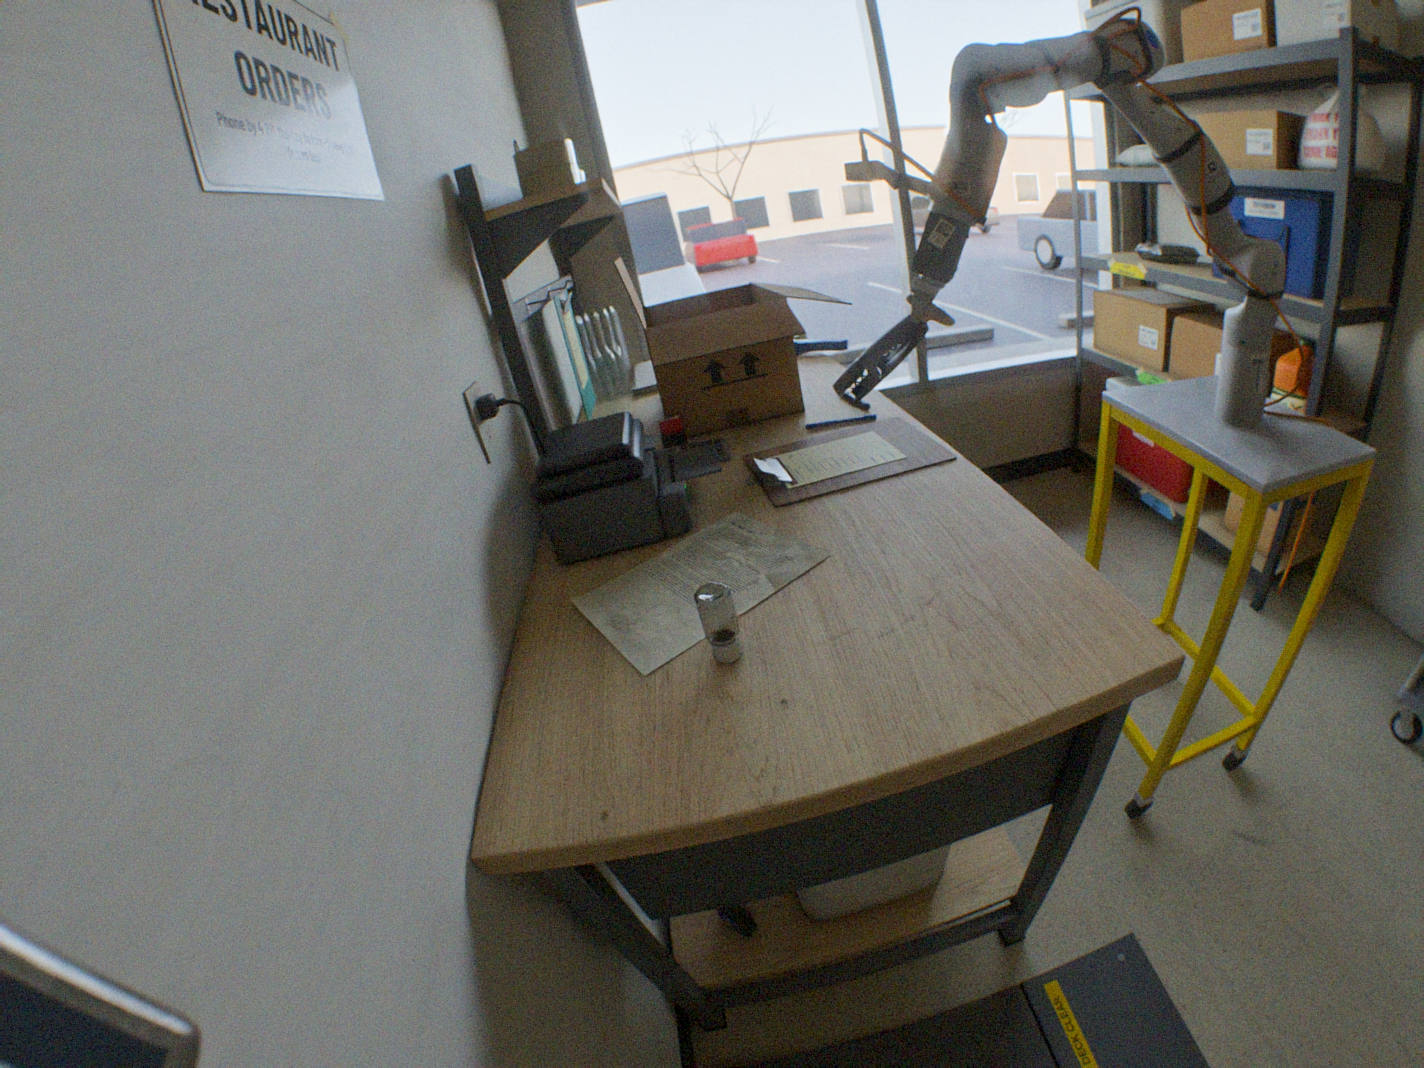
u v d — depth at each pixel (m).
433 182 0.723
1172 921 0.858
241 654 0.270
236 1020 0.167
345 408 0.447
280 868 0.244
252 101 0.300
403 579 0.502
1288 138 0.990
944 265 0.587
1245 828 0.957
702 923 0.969
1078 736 0.620
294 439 0.365
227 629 0.263
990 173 0.525
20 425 0.140
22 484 0.141
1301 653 1.292
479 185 0.823
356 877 0.306
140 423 0.215
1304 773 0.996
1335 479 0.655
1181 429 0.821
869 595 0.687
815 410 1.259
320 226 0.417
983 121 0.494
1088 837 1.095
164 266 0.231
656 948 0.696
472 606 0.650
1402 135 0.796
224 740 0.237
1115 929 0.893
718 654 0.628
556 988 0.515
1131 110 0.586
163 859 0.171
